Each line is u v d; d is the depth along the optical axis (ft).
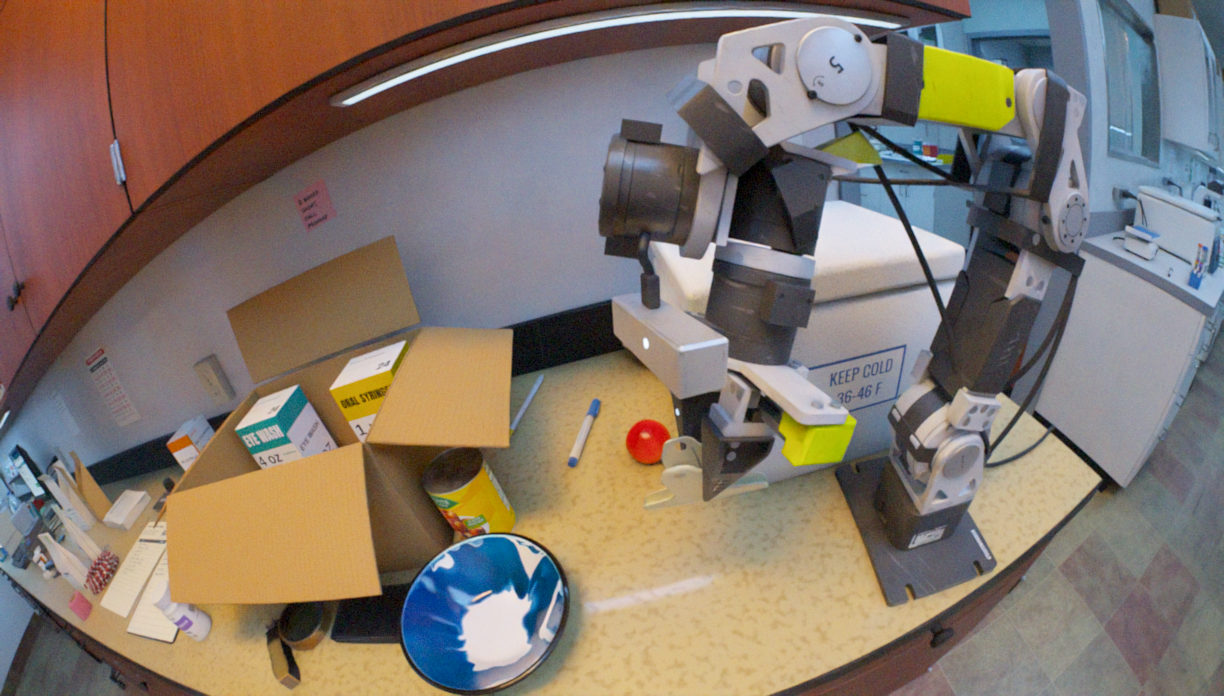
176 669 0.768
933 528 0.963
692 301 1.065
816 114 0.481
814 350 1.162
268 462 1.573
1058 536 2.785
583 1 0.947
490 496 1.380
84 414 1.928
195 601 0.781
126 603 0.990
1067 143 0.410
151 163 0.727
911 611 0.873
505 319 2.430
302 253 1.987
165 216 1.084
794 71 0.452
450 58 1.070
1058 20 1.749
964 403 0.748
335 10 0.725
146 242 1.197
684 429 0.879
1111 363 2.668
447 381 1.460
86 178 0.594
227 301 1.984
